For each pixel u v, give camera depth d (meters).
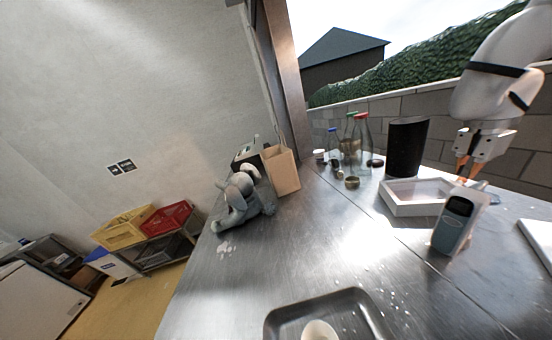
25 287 1.114
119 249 1.321
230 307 0.277
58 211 1.400
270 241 0.398
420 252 0.263
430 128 1.223
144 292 1.417
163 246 1.762
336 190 0.519
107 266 1.434
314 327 0.192
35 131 1.090
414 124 0.375
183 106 1.235
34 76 0.954
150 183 1.469
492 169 0.938
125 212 1.486
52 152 1.177
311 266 0.303
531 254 0.208
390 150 0.455
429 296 0.207
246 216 0.492
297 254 0.338
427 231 0.293
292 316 0.233
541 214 0.249
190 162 1.457
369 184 0.492
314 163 0.808
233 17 1.047
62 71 0.978
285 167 0.541
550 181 0.725
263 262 0.345
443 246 0.238
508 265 0.207
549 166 0.714
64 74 0.988
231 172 1.161
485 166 0.968
